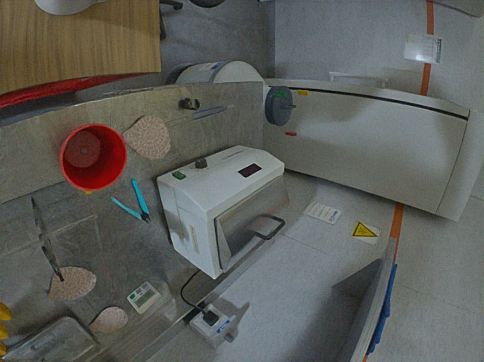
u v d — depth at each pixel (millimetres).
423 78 1270
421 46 1169
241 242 476
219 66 1009
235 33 1618
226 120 631
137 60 385
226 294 764
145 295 519
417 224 1074
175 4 1065
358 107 1107
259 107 737
